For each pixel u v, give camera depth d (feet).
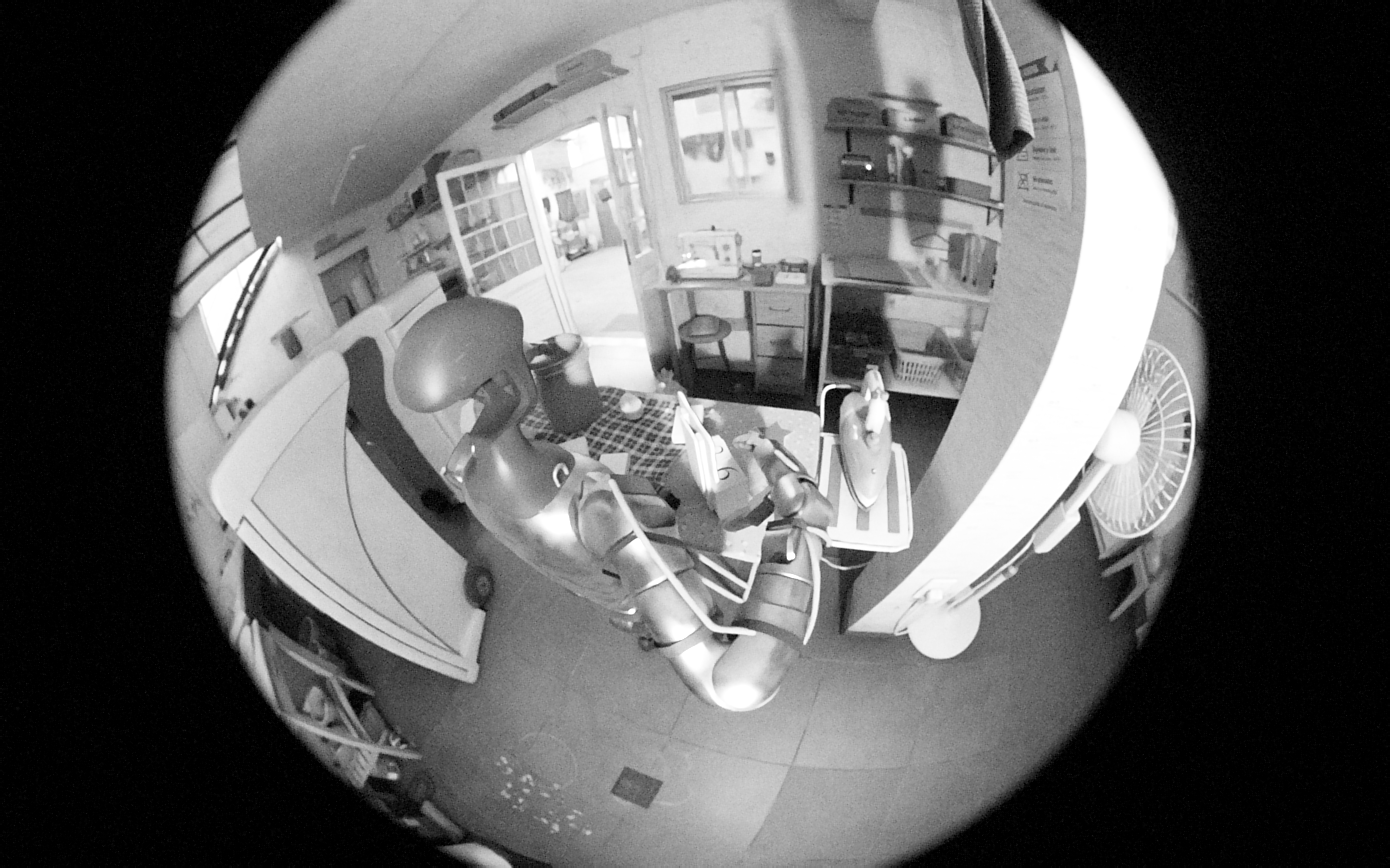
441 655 2.316
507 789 1.266
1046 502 0.918
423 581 2.717
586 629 3.506
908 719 1.715
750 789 1.512
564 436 2.546
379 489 2.499
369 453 7.350
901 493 1.668
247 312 3.649
